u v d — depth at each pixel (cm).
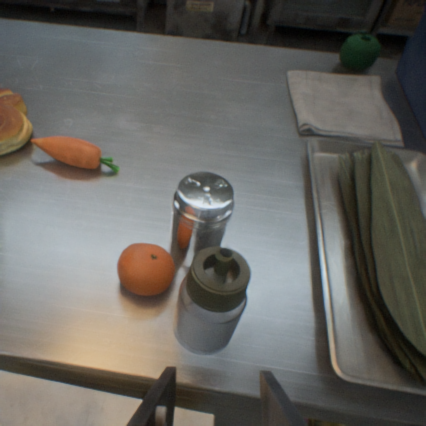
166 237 55.2
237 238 55.5
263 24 282.5
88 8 251.6
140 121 71.2
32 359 44.4
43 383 42.5
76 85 77.6
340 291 50.6
